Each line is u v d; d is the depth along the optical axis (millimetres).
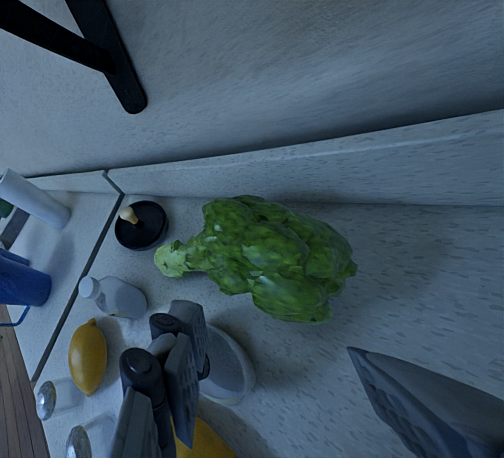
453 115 177
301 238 157
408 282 187
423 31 147
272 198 261
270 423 194
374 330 184
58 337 418
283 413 192
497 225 183
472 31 145
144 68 221
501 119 149
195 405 56
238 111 218
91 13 196
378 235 205
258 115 214
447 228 191
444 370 167
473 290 175
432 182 182
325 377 187
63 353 388
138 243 364
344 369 184
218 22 167
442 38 148
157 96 243
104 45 214
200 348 71
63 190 797
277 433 190
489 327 167
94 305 389
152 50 202
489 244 181
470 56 152
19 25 157
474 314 171
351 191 211
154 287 318
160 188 374
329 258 150
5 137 660
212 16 165
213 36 174
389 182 191
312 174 208
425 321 177
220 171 256
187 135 276
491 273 175
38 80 322
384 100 177
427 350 172
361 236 210
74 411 320
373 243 204
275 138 229
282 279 152
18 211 1219
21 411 1422
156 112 265
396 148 167
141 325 304
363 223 213
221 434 208
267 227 159
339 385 182
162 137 302
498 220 184
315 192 227
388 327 182
